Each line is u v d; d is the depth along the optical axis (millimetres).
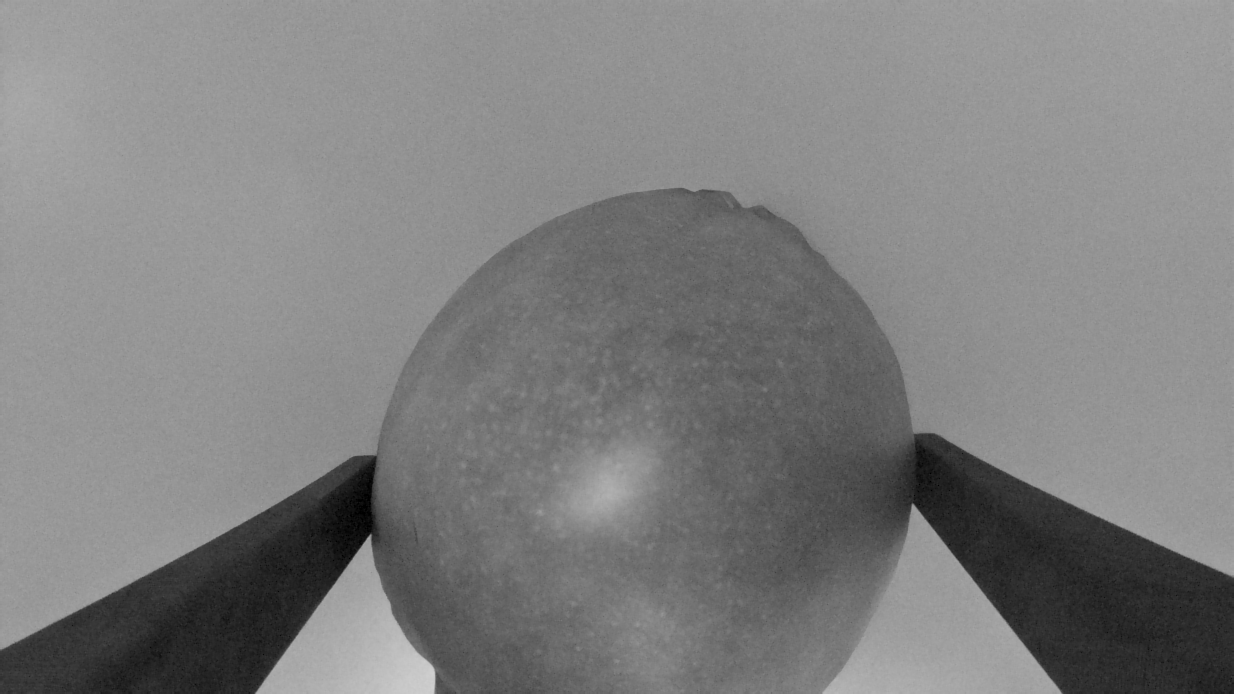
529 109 146
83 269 146
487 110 147
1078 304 132
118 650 53
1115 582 55
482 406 76
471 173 144
